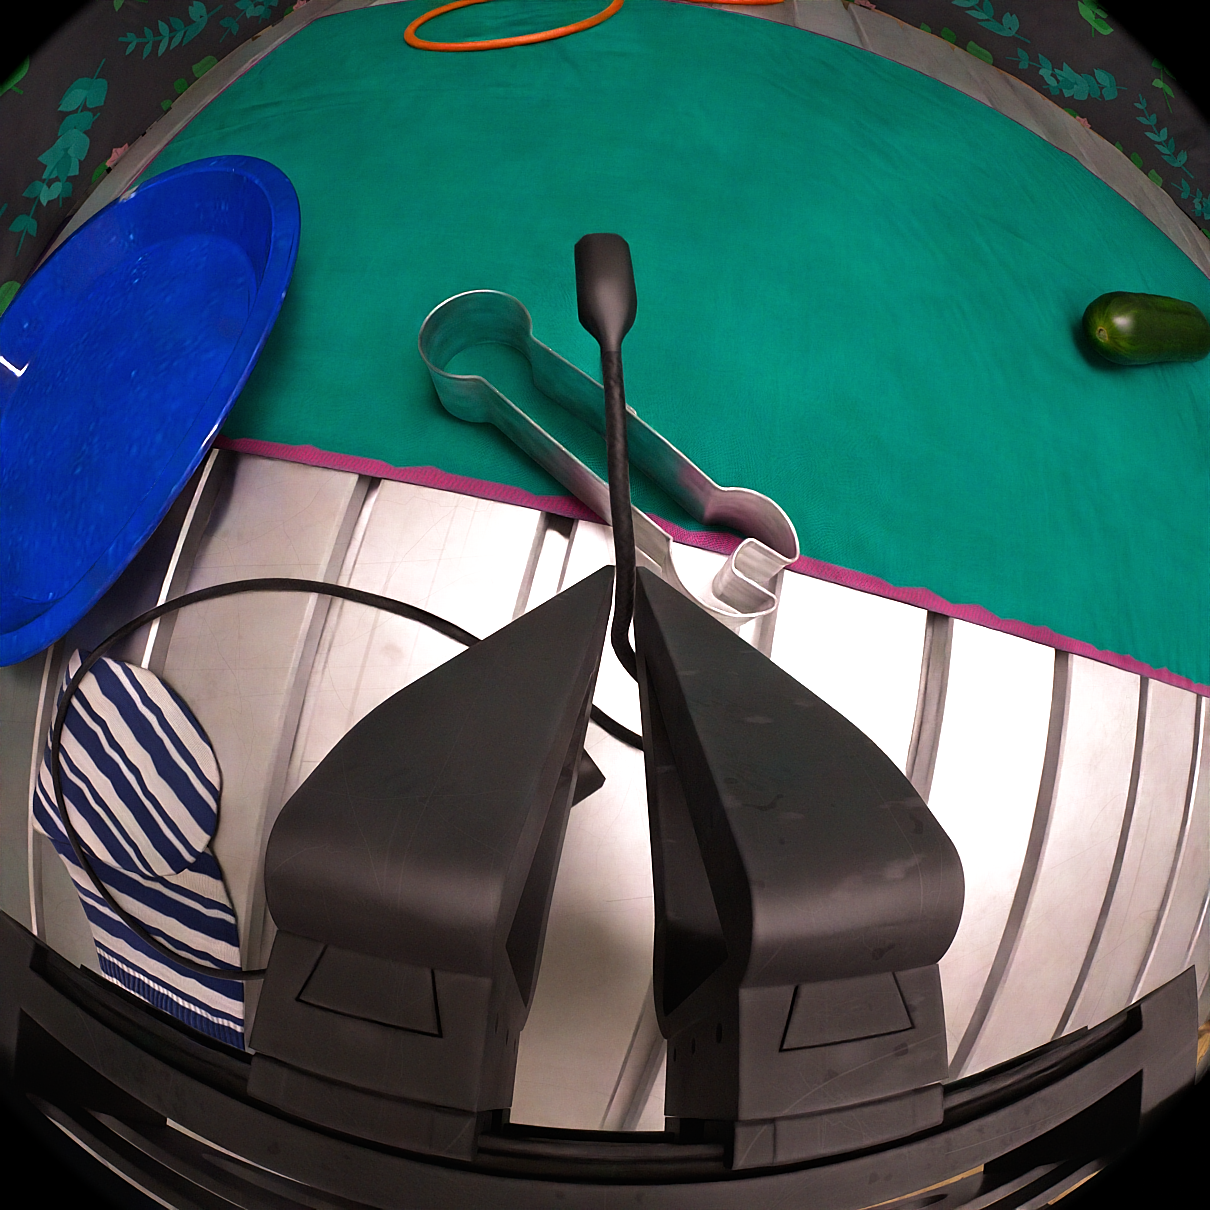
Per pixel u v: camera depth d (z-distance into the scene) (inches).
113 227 7.04
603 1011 5.29
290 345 7.04
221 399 5.48
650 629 3.56
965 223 7.98
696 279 7.29
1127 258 8.37
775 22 10.14
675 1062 2.20
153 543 6.42
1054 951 5.21
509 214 7.58
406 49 9.38
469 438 6.69
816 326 7.15
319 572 6.36
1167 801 5.62
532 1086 5.02
